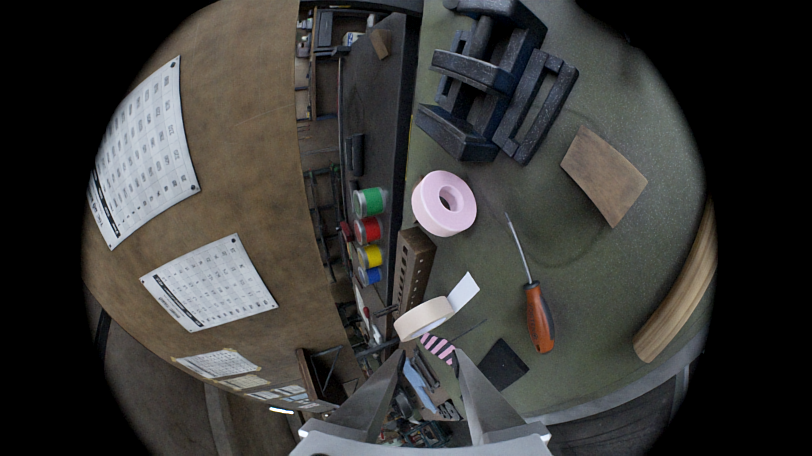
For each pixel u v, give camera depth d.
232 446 0.980
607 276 0.092
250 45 0.084
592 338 0.106
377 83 0.306
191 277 0.225
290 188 0.252
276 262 0.320
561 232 0.127
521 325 0.189
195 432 0.682
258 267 0.305
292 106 0.176
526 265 0.157
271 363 0.542
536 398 0.170
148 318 0.175
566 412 0.129
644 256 0.058
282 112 0.175
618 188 0.059
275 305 0.380
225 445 0.916
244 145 0.175
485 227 0.209
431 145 0.245
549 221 0.135
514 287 0.191
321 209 2.615
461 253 0.262
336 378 0.936
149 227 0.126
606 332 0.092
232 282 0.287
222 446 0.881
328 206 2.640
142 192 0.092
